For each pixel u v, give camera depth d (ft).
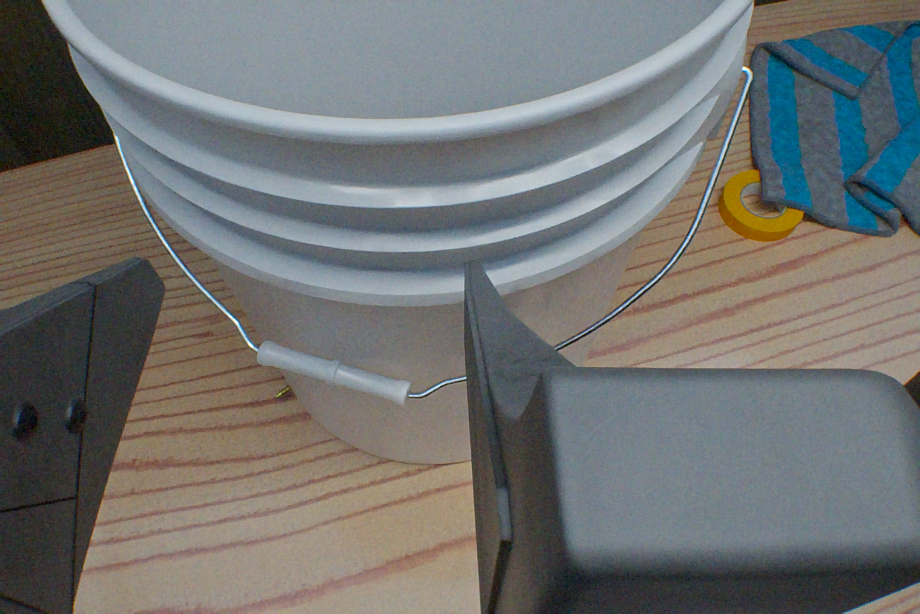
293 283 0.965
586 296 1.228
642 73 0.734
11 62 2.356
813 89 2.420
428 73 1.820
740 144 2.306
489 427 0.246
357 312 1.071
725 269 2.054
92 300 0.417
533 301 1.110
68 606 0.398
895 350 1.912
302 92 1.721
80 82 2.539
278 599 1.598
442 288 0.950
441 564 1.635
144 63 1.210
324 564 1.637
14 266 2.077
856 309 1.981
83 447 0.415
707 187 1.082
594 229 0.990
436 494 1.719
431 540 1.663
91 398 0.421
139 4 1.188
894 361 1.895
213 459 1.769
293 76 1.672
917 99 2.402
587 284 1.181
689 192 2.204
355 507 1.704
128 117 0.858
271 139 0.754
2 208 2.193
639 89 0.745
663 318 1.971
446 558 1.642
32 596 0.362
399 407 1.409
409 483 1.733
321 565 1.636
